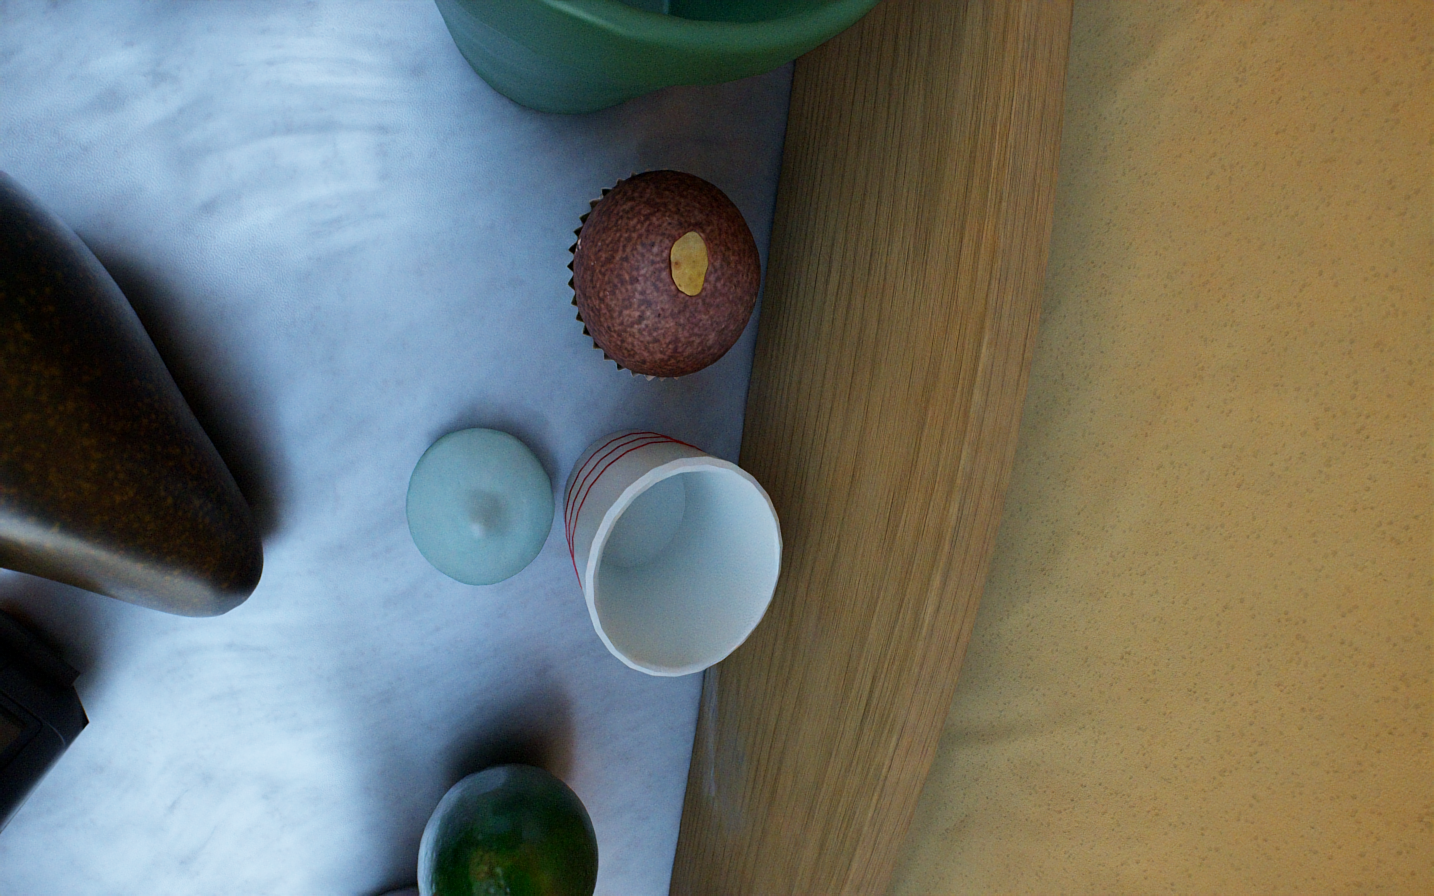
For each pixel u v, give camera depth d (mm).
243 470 124
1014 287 100
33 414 65
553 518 164
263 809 141
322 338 127
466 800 139
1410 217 77
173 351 111
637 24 63
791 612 153
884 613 120
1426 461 75
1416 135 75
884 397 125
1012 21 91
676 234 118
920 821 189
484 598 160
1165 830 113
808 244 154
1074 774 138
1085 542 144
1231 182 108
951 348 107
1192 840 107
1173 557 121
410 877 167
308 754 144
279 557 132
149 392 87
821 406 146
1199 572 114
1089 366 146
